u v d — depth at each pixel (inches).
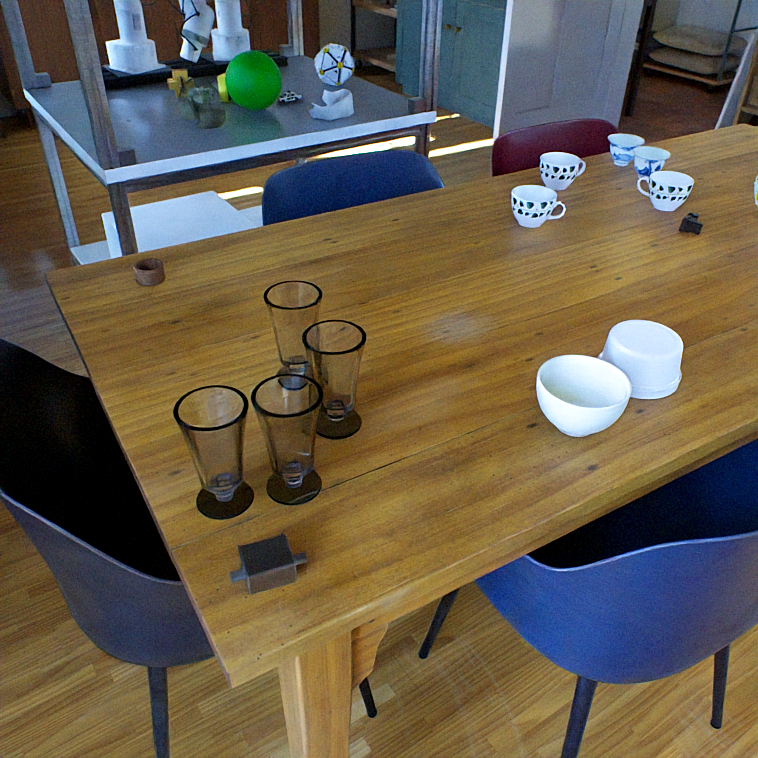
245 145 74.10
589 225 60.05
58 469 48.64
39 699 57.41
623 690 58.88
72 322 46.48
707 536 48.93
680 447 37.64
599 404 39.02
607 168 71.08
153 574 45.64
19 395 45.40
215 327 46.29
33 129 170.08
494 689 58.76
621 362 40.55
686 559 31.95
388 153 69.84
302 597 29.69
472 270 53.22
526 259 54.81
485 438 37.96
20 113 178.55
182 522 32.88
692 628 37.34
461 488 34.94
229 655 27.50
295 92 90.35
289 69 99.74
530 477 35.64
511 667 60.38
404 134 84.82
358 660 35.04
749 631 63.58
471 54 174.14
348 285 51.06
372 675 59.57
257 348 44.43
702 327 47.30
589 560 47.18
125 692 58.01
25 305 106.37
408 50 193.36
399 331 46.28
